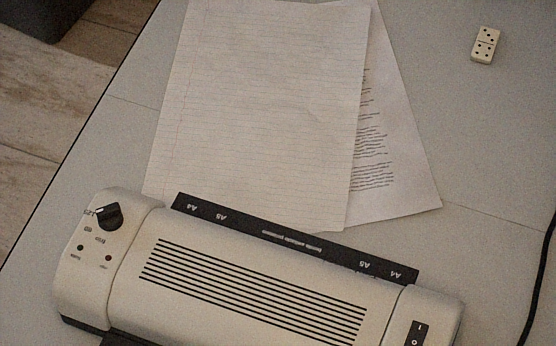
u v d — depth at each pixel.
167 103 1.243
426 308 1.003
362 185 1.181
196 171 1.194
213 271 1.029
